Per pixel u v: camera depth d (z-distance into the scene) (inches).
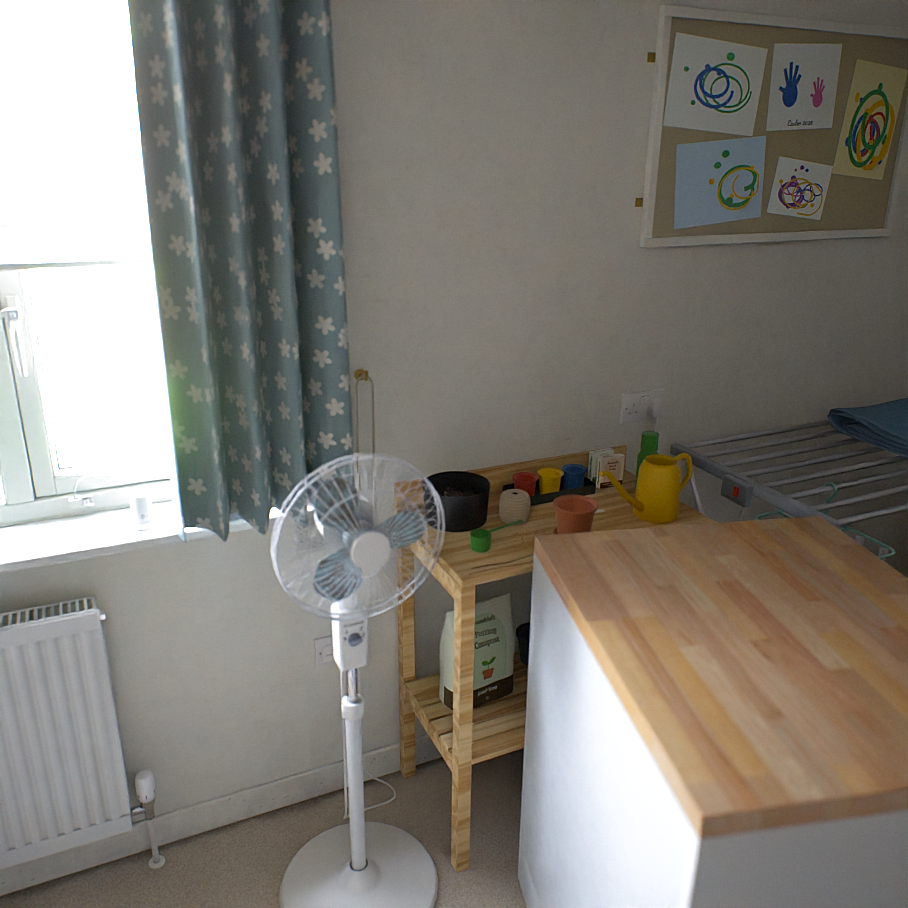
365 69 67.09
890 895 43.17
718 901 40.95
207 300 62.72
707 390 94.36
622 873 49.93
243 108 62.93
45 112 60.36
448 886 77.91
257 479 67.74
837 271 97.11
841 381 103.55
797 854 40.80
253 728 82.80
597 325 84.96
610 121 78.08
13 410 69.09
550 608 62.87
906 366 107.99
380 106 68.54
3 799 70.16
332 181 63.04
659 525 78.44
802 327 97.61
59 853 77.41
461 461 83.19
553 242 79.64
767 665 50.07
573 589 58.38
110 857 79.90
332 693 85.56
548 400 85.35
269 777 85.57
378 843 81.01
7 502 71.33
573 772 59.03
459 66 70.29
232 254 62.44
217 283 65.72
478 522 76.91
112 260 65.39
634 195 81.84
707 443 92.28
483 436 83.35
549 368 84.13
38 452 71.43
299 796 87.34
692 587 58.86
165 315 64.41
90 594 71.27
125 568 71.89
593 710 53.86
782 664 50.18
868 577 60.56
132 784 78.99
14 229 65.49
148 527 71.43
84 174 63.52
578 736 57.40
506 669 83.30
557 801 63.63
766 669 49.68
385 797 88.43
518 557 71.97
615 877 51.23
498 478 85.04
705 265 88.45
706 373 93.46
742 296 92.08
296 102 62.87
